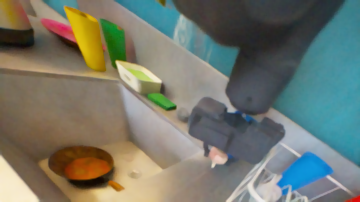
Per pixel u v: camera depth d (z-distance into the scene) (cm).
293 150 35.4
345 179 32.2
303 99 30.1
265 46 11.6
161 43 40.4
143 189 23.0
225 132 24.2
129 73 40.9
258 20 8.9
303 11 9.3
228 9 8.5
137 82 41.4
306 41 12.3
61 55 39.9
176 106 46.9
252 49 13.4
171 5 35.1
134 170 55.8
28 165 28.5
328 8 10.4
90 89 41.0
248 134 22.8
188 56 37.9
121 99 49.1
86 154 50.2
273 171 42.0
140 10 40.5
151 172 58.8
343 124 28.6
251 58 13.9
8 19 30.3
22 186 16.7
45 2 65.2
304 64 27.2
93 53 39.4
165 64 43.5
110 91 45.4
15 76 29.6
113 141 59.6
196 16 10.7
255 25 9.2
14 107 32.4
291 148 35.4
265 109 18.0
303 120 32.2
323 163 29.6
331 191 34.0
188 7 11.2
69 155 46.5
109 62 50.6
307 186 38.4
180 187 26.3
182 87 44.5
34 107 34.9
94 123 48.5
